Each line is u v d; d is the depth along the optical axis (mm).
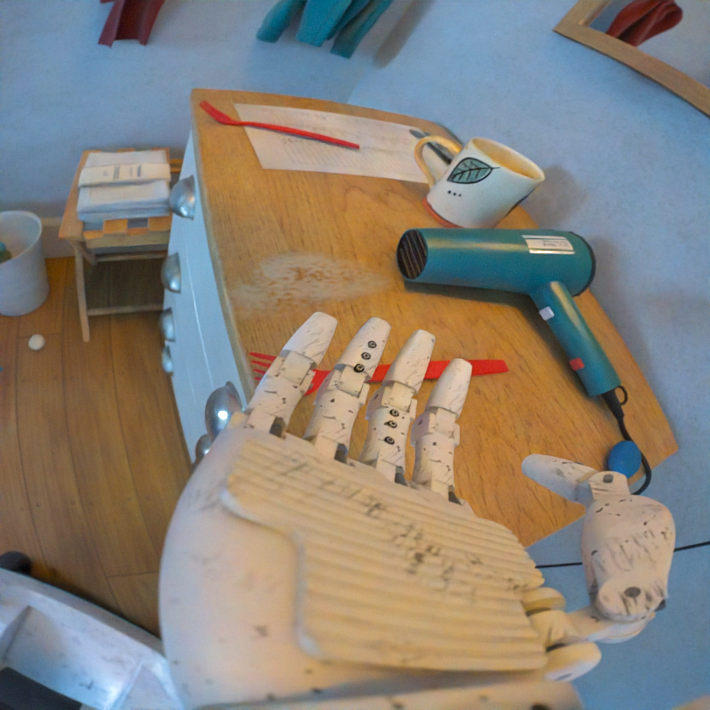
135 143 874
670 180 357
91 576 710
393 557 62
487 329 354
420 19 619
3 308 932
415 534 74
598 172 443
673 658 307
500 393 317
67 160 830
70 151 806
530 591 69
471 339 339
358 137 494
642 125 358
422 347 173
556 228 529
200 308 471
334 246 345
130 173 722
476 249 320
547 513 268
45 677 331
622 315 464
